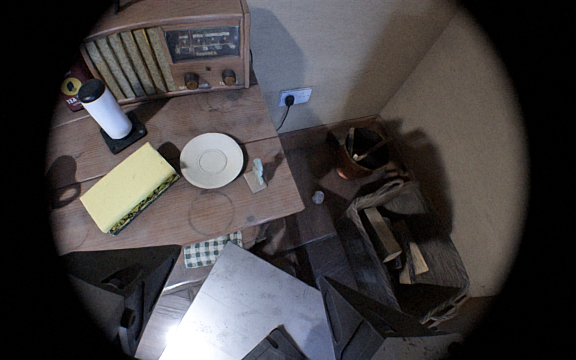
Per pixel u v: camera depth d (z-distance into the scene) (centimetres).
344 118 124.2
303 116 107.9
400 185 94.1
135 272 7.2
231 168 41.0
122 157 39.2
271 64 72.1
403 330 7.7
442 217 106.3
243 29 37.0
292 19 59.2
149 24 30.5
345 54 78.8
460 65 79.1
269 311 37.3
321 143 139.1
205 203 38.6
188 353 32.2
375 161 126.5
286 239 110.7
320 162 133.1
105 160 38.3
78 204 34.1
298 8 56.6
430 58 91.2
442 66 86.9
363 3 60.6
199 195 39.0
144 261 8.1
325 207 121.4
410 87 106.7
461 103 83.6
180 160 39.3
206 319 35.0
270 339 35.4
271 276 39.8
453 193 97.5
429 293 93.0
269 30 60.2
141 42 33.2
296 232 113.0
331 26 65.5
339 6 59.5
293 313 37.8
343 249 113.4
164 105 45.5
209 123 45.5
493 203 79.2
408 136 116.5
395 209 118.6
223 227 37.4
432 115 98.9
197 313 35.2
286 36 64.0
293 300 38.7
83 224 33.0
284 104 92.8
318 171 130.2
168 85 43.4
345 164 117.3
